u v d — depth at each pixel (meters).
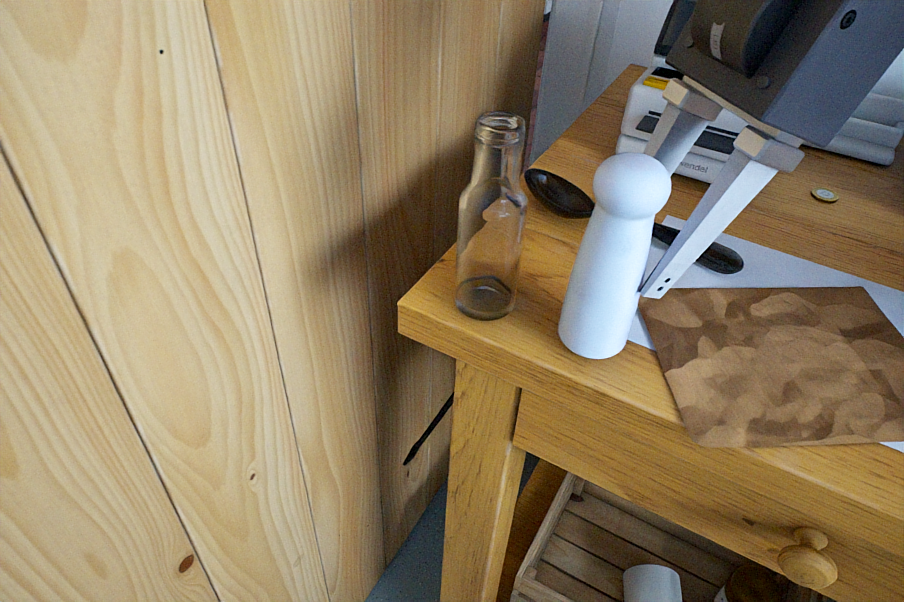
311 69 0.464
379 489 0.921
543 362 0.411
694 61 0.325
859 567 0.420
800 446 0.369
